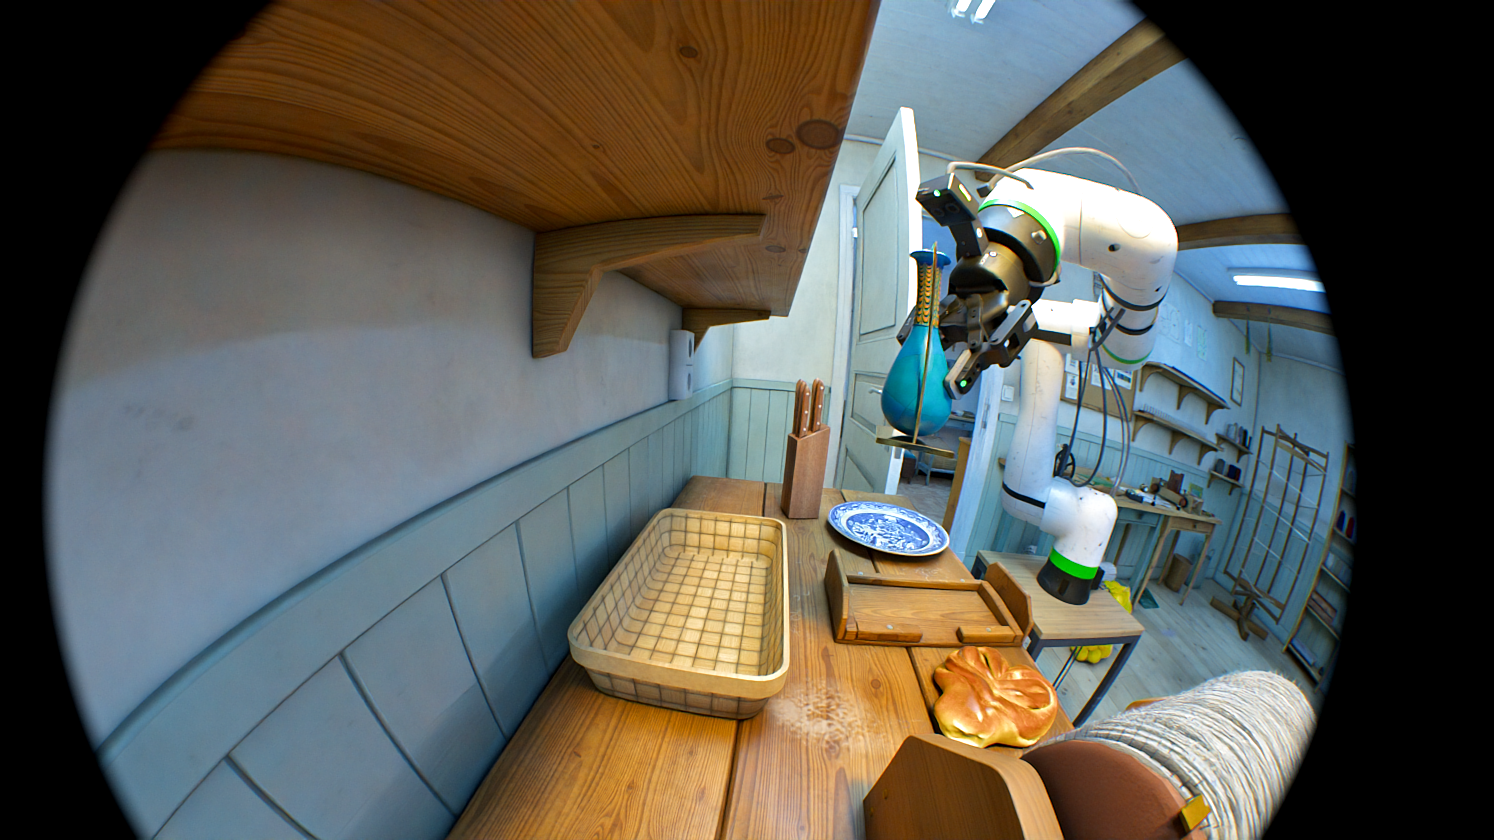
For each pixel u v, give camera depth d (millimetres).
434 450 212
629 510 609
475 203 180
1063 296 1331
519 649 323
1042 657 1232
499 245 229
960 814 115
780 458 1999
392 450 177
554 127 114
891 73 757
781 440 1965
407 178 122
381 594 165
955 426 3405
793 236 276
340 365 132
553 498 374
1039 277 225
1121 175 595
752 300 639
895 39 556
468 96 76
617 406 514
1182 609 1210
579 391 402
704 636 441
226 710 58
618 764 275
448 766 212
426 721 198
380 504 172
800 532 731
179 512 53
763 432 1969
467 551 241
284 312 91
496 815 208
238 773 54
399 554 179
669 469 841
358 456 153
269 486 100
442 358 205
